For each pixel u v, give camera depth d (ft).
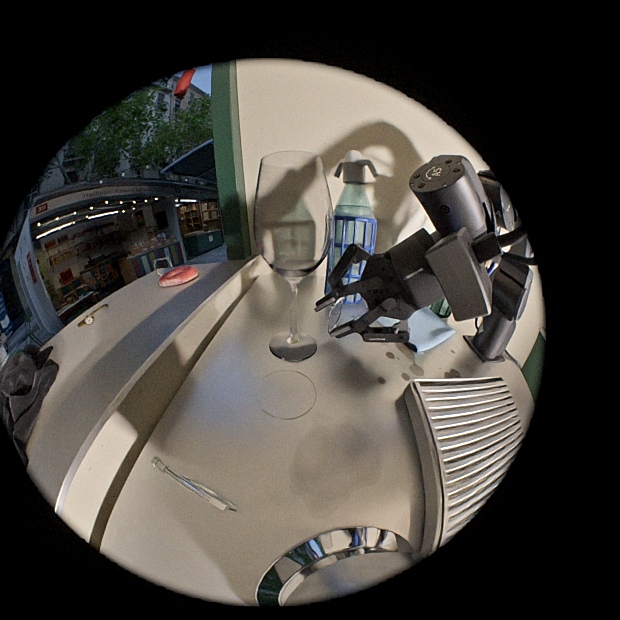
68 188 3.778
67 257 10.390
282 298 1.269
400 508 0.255
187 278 1.221
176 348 0.740
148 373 0.580
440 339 0.739
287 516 0.305
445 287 0.211
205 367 0.753
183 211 22.941
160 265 14.377
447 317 0.915
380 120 0.631
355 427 0.488
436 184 0.215
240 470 0.413
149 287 1.281
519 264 0.268
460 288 0.186
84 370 0.521
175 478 0.255
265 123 0.888
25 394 0.297
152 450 0.446
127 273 11.960
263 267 1.725
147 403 0.568
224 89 0.548
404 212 1.108
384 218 1.198
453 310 0.213
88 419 0.313
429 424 0.374
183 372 0.796
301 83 0.521
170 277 1.187
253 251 1.644
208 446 0.472
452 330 0.771
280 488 0.368
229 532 0.270
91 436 0.284
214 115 0.749
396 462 0.369
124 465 0.415
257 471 0.410
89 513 0.190
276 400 0.602
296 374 0.693
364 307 1.103
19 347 6.660
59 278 10.126
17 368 0.277
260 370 0.724
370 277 0.586
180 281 1.202
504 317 0.436
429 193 0.239
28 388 0.322
